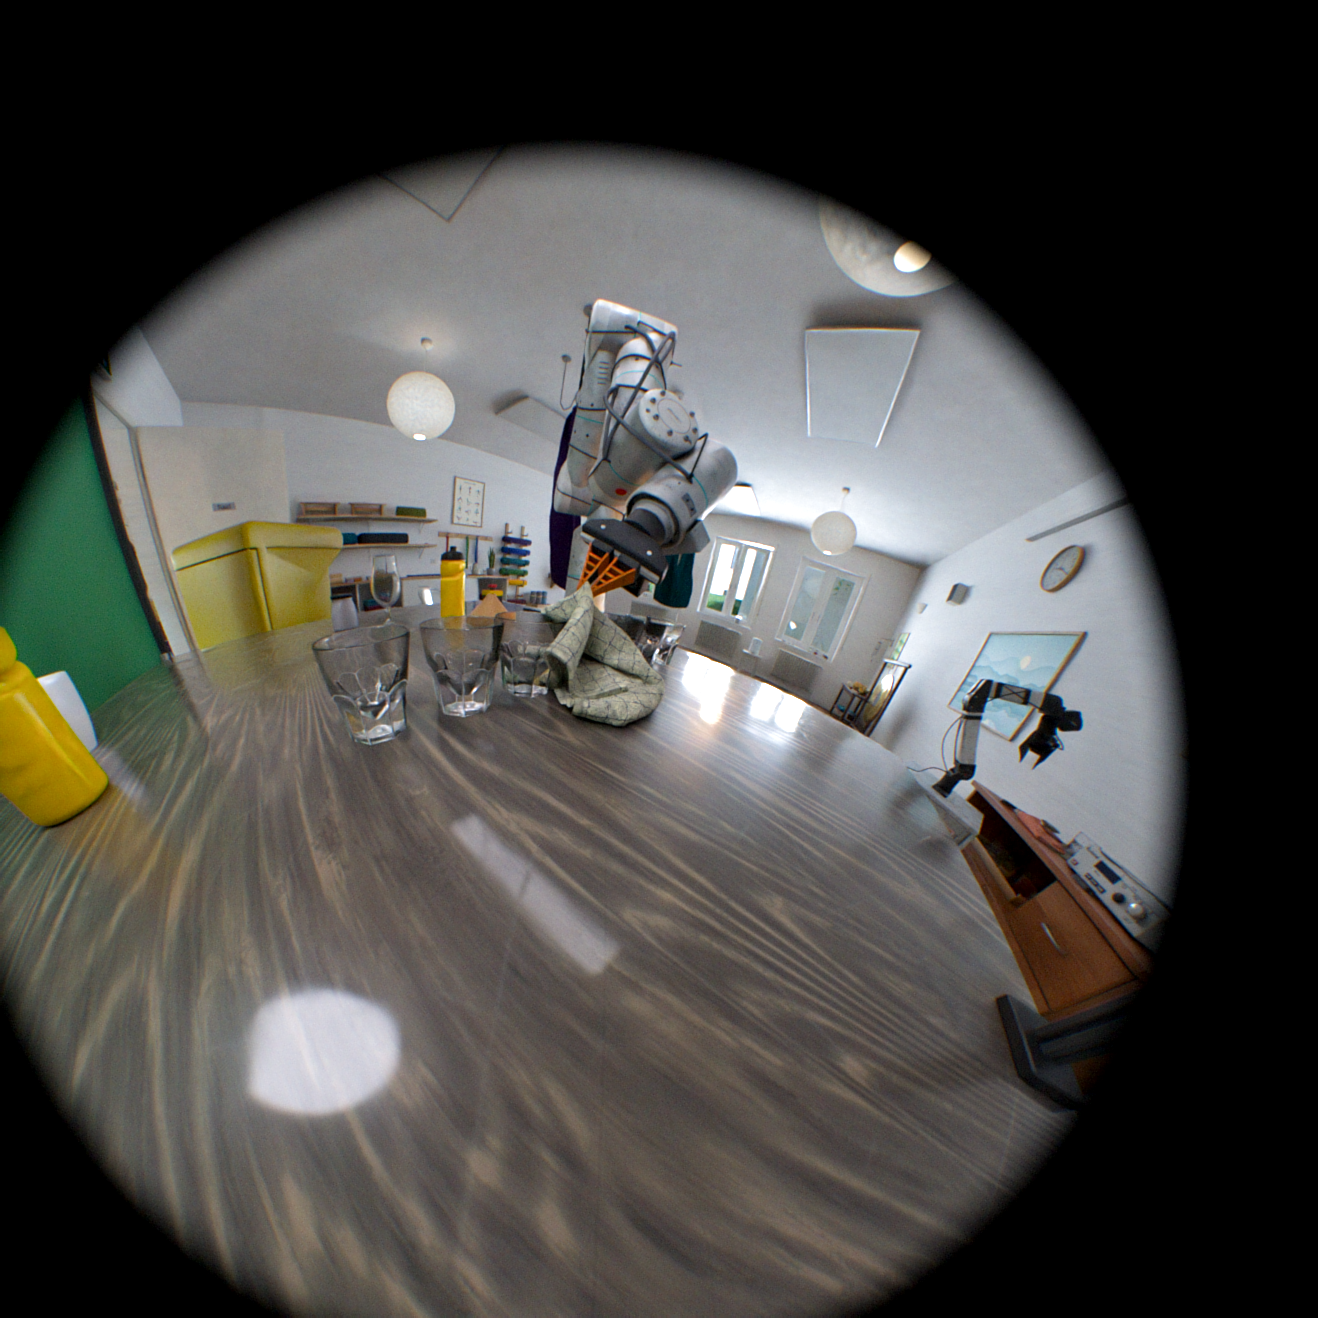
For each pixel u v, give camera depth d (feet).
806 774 0.957
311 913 0.343
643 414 0.735
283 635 1.829
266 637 1.788
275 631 1.989
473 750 0.776
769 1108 0.205
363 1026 0.247
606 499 1.334
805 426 3.996
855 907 0.473
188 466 1.861
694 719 1.176
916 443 2.549
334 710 0.858
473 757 0.751
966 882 0.525
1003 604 2.846
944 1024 0.229
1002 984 0.245
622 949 0.405
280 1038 0.196
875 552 8.919
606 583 1.035
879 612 10.099
